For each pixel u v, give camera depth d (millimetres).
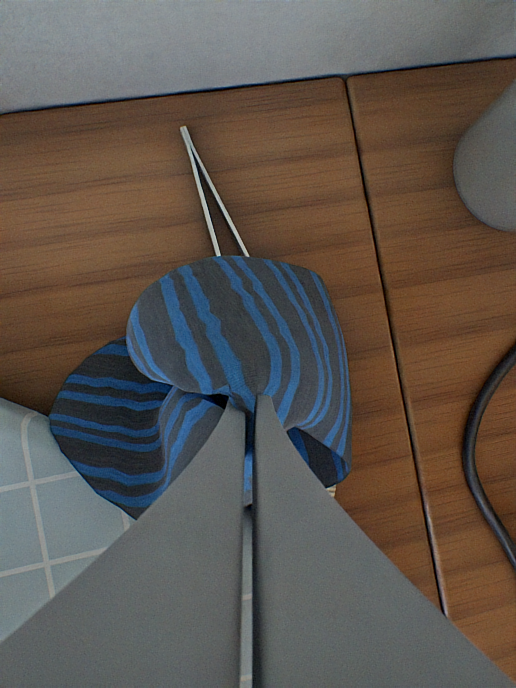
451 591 209
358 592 50
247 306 133
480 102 216
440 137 213
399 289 209
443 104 214
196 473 70
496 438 214
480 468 212
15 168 189
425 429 209
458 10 180
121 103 196
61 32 153
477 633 210
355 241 207
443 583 209
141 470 163
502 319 215
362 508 205
